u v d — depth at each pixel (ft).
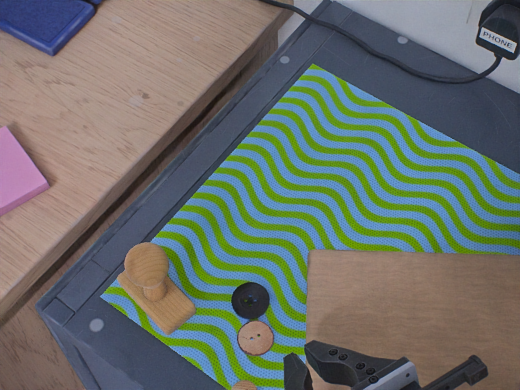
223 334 2.151
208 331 2.157
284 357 1.959
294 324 2.159
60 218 2.461
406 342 2.111
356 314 2.152
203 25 2.819
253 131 2.469
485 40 2.312
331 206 2.331
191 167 2.418
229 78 2.779
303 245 2.273
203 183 2.389
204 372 2.104
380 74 2.565
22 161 2.525
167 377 2.105
